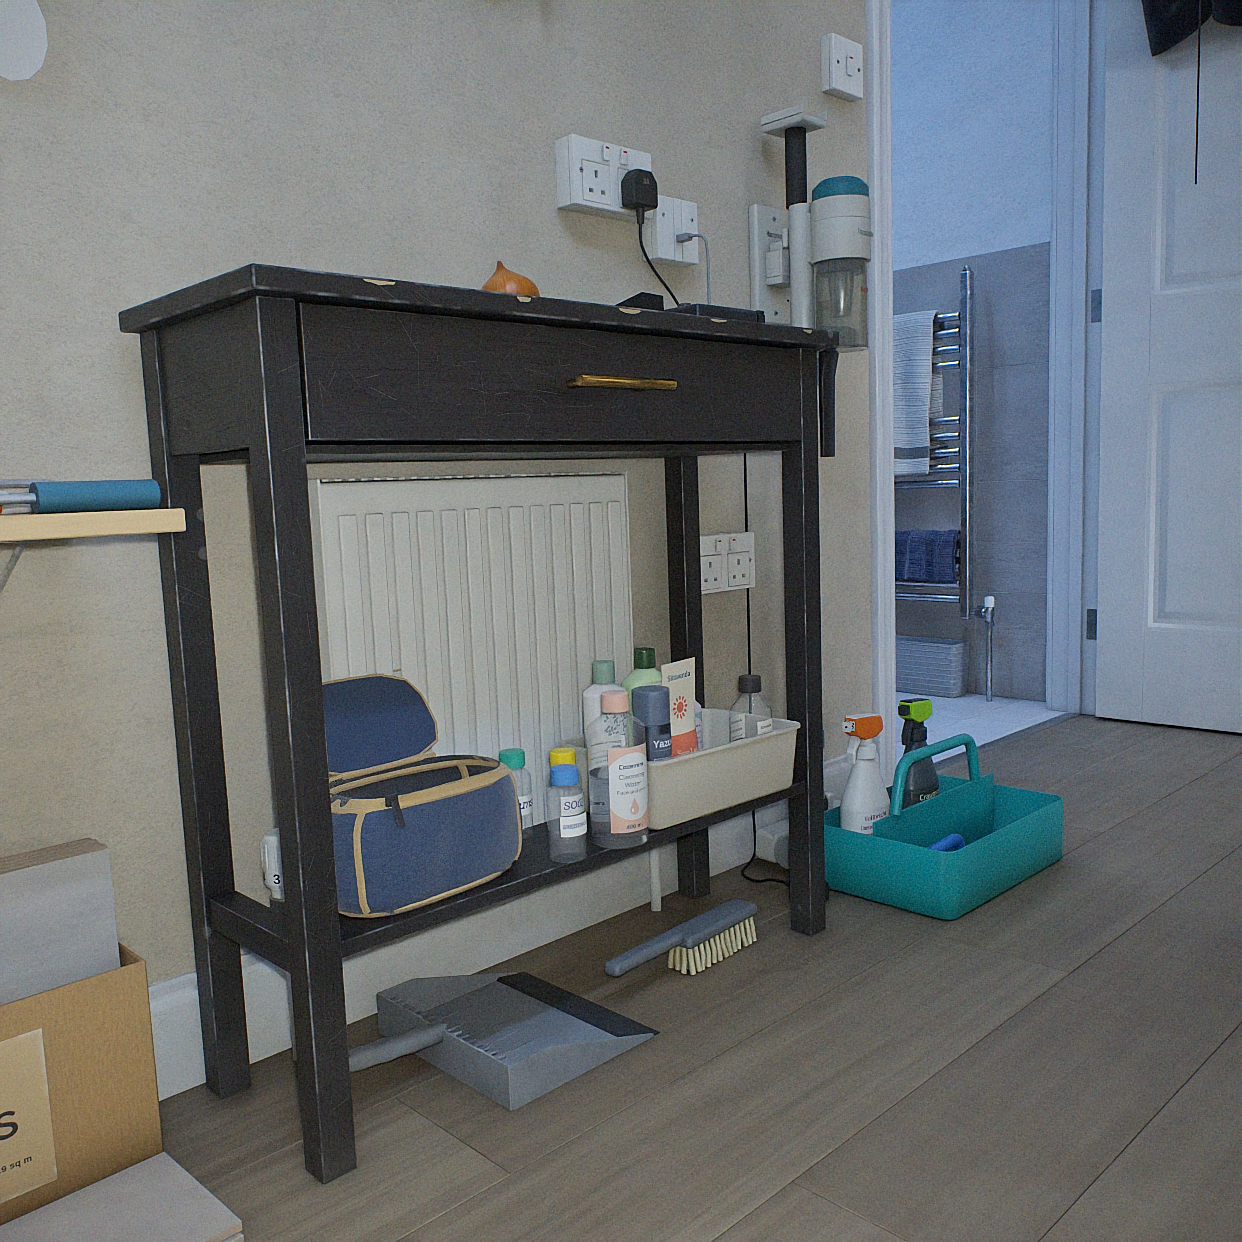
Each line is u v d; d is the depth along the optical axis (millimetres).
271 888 1194
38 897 992
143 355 1082
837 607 1976
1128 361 2599
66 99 1051
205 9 1136
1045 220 2845
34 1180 967
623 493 1493
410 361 1014
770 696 1858
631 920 1593
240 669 1207
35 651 1062
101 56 1070
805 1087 1138
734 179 1714
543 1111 1112
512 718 1379
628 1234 924
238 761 1212
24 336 1039
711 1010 1311
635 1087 1150
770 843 1760
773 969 1415
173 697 1125
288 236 1214
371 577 1227
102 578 1101
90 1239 916
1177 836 1863
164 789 1157
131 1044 1019
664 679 1340
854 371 1967
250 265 881
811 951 1465
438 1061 1201
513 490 1362
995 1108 1087
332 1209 972
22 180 1029
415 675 1275
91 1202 965
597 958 1469
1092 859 1769
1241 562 2485
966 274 2914
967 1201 950
